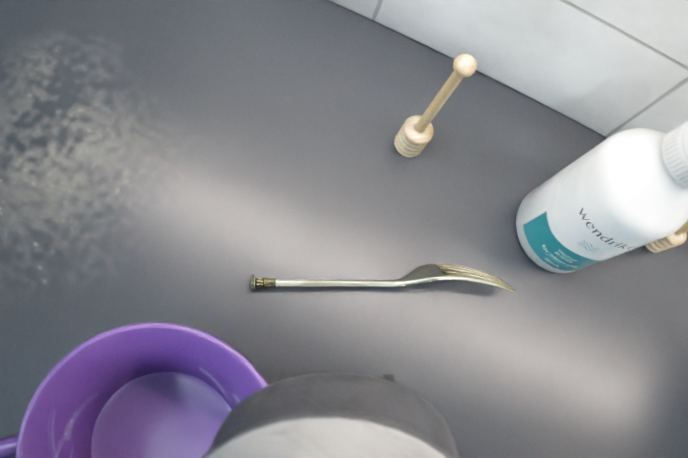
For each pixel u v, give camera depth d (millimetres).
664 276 408
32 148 354
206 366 308
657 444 370
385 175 391
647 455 367
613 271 401
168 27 394
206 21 401
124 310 337
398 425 125
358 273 369
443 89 324
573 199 324
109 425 314
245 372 283
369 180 388
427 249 381
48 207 346
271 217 369
